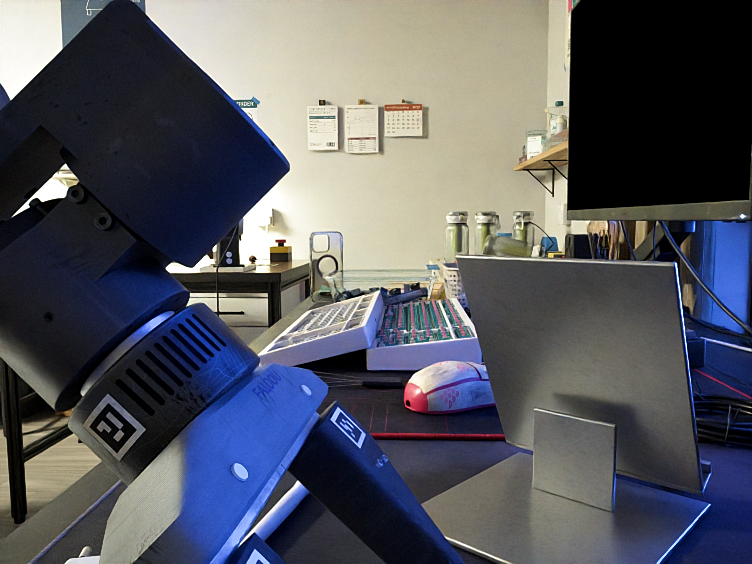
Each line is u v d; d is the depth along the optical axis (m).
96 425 0.197
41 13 3.100
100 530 0.388
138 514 0.167
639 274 0.344
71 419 0.201
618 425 0.408
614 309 0.366
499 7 2.996
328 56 3.055
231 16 3.058
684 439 0.381
